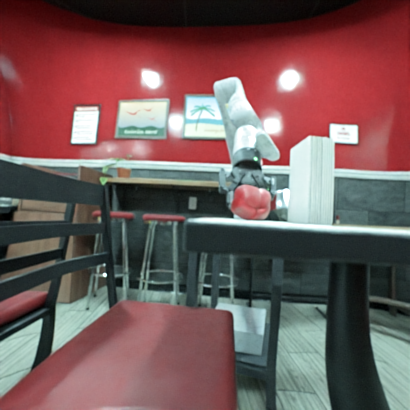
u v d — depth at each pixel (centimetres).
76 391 35.0
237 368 91.3
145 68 230.7
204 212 218.8
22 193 42.4
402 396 113.7
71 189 57.1
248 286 212.2
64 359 41.0
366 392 41.9
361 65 211.6
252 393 94.6
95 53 236.3
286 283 209.3
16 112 240.7
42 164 235.1
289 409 90.7
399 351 144.4
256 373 89.2
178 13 216.2
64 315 153.0
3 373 113.2
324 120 212.4
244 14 213.0
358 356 42.1
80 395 34.4
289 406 91.8
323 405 96.0
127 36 233.9
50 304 68.9
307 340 139.5
